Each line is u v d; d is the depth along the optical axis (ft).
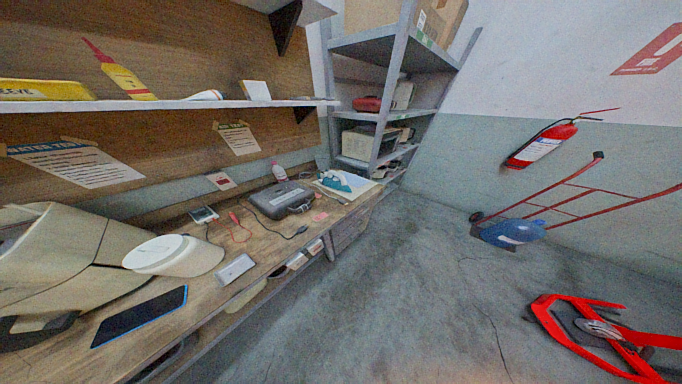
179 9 1.153
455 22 2.569
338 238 2.808
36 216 1.141
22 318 0.862
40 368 0.893
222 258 1.500
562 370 2.429
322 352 2.558
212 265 1.395
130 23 1.055
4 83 0.697
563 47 2.502
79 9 0.922
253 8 1.398
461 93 3.632
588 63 2.465
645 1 1.969
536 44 2.628
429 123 4.391
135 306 1.137
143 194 1.681
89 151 1.243
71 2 0.897
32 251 0.812
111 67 0.903
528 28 2.575
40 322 0.931
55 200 1.270
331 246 2.884
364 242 4.527
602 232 3.778
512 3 2.513
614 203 3.327
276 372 2.365
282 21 1.455
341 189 2.541
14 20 0.830
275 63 1.784
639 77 2.302
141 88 1.017
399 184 6.999
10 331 0.863
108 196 1.503
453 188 5.459
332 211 2.170
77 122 1.134
